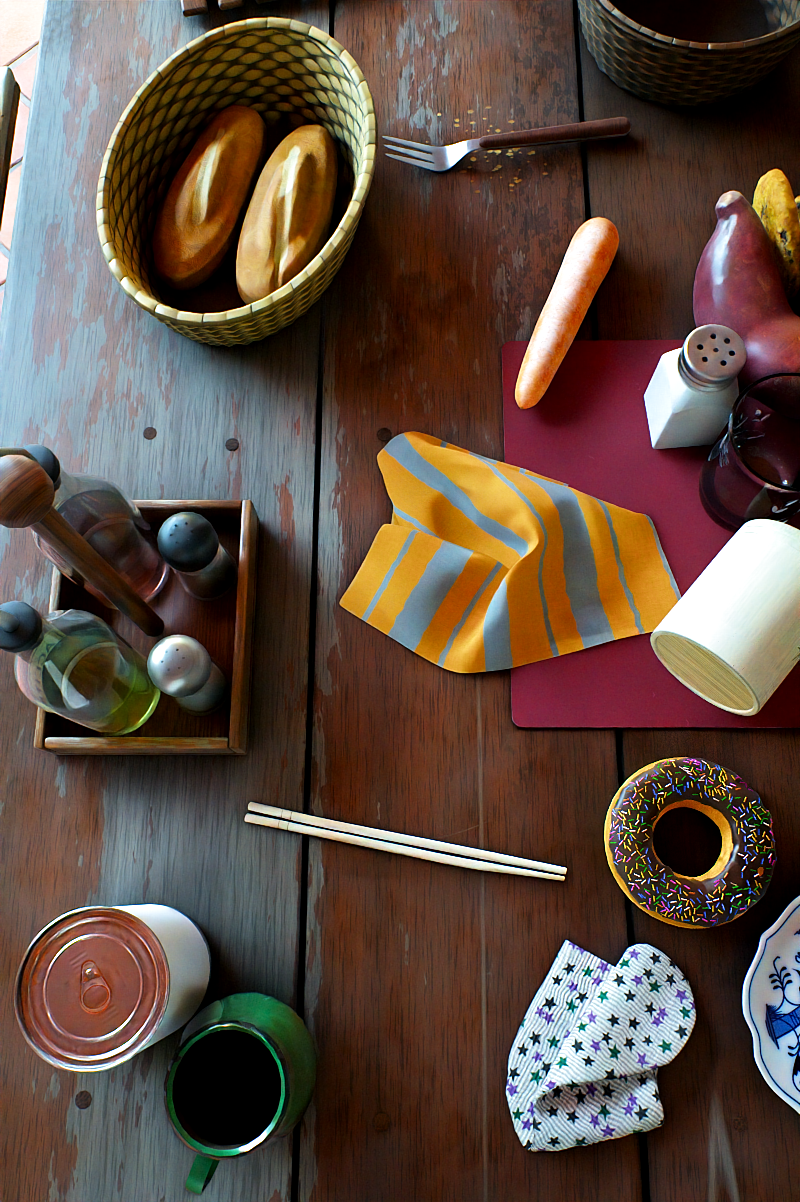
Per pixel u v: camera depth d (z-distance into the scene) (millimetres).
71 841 629
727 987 595
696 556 671
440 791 633
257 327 689
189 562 594
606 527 662
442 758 639
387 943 607
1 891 621
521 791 632
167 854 625
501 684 652
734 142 772
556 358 692
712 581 599
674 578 667
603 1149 572
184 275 712
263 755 642
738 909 580
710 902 578
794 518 677
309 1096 536
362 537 685
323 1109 581
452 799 631
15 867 625
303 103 767
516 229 754
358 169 731
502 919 610
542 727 643
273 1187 570
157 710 642
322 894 616
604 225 714
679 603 610
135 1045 494
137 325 737
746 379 659
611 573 662
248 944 608
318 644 663
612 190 761
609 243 712
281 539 685
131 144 710
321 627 667
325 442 706
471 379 718
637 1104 564
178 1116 499
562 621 658
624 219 754
